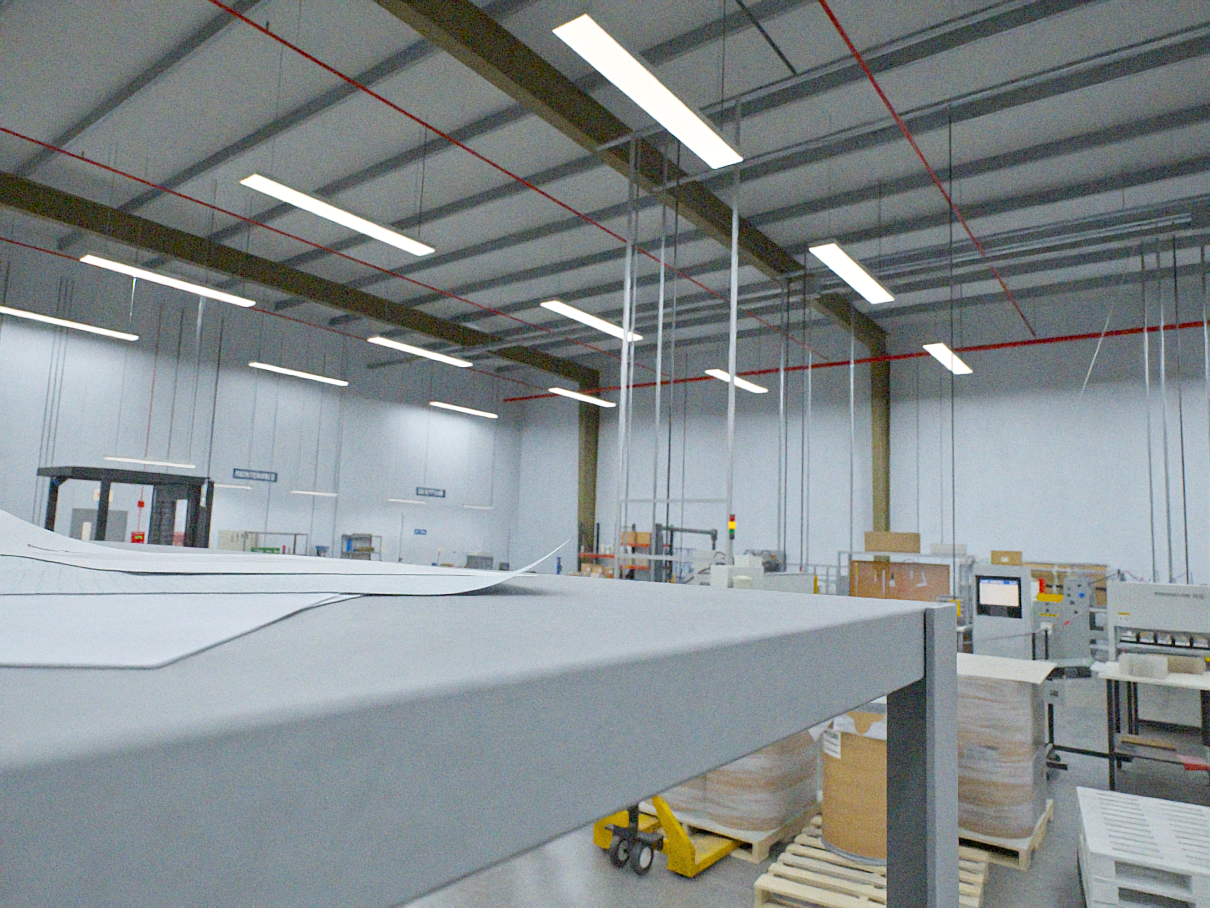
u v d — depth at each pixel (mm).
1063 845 5018
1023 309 16746
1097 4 7252
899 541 11245
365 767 100
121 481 7332
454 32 7496
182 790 82
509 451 24865
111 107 9822
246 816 87
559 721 131
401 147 10848
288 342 18772
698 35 8080
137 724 81
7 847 69
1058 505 15946
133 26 8443
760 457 20121
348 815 98
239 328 17796
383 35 8427
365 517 20385
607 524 22869
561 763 131
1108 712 6313
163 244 13551
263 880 88
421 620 191
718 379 21134
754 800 4731
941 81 8849
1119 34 7943
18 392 14354
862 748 4365
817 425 19278
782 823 4842
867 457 18437
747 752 187
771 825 4749
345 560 554
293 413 18817
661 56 8348
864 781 4341
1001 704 4847
